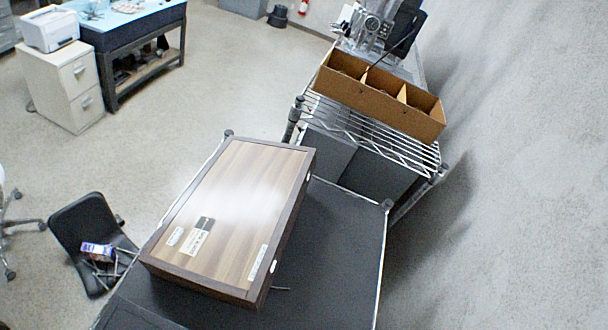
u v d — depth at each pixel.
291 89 3.636
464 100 1.086
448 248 0.802
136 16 2.079
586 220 0.383
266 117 3.066
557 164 0.503
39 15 1.508
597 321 0.282
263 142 0.590
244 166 0.534
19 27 2.505
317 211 0.605
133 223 1.779
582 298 0.328
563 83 0.545
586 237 0.370
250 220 0.436
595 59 0.449
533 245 0.491
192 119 2.671
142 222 1.811
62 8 1.622
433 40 1.870
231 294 0.340
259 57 3.984
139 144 2.247
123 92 2.355
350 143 0.799
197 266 0.370
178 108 2.710
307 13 5.110
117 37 1.949
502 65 0.867
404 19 1.160
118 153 2.106
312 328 0.430
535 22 0.720
